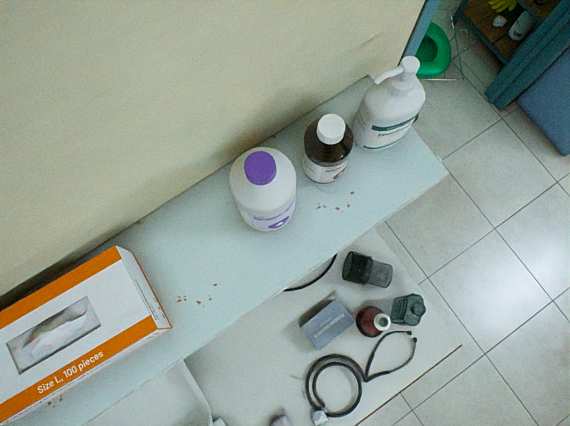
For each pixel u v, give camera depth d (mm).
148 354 595
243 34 416
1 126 331
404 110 550
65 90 340
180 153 546
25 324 541
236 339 1156
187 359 1145
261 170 478
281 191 508
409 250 2011
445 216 2048
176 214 644
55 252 570
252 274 620
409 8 582
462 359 1890
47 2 268
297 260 624
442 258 1999
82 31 303
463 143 2137
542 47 1722
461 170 2103
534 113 2121
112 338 536
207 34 385
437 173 654
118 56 344
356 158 661
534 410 1833
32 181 413
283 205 522
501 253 2001
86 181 471
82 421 575
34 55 296
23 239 493
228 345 1152
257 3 390
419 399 1852
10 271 539
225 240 633
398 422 1831
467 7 2181
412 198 645
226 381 1130
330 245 629
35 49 292
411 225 2039
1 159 362
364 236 1219
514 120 2164
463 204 2061
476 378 1869
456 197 2070
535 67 1824
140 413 1010
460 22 2307
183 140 523
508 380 1865
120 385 586
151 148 494
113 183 509
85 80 344
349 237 632
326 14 473
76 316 548
